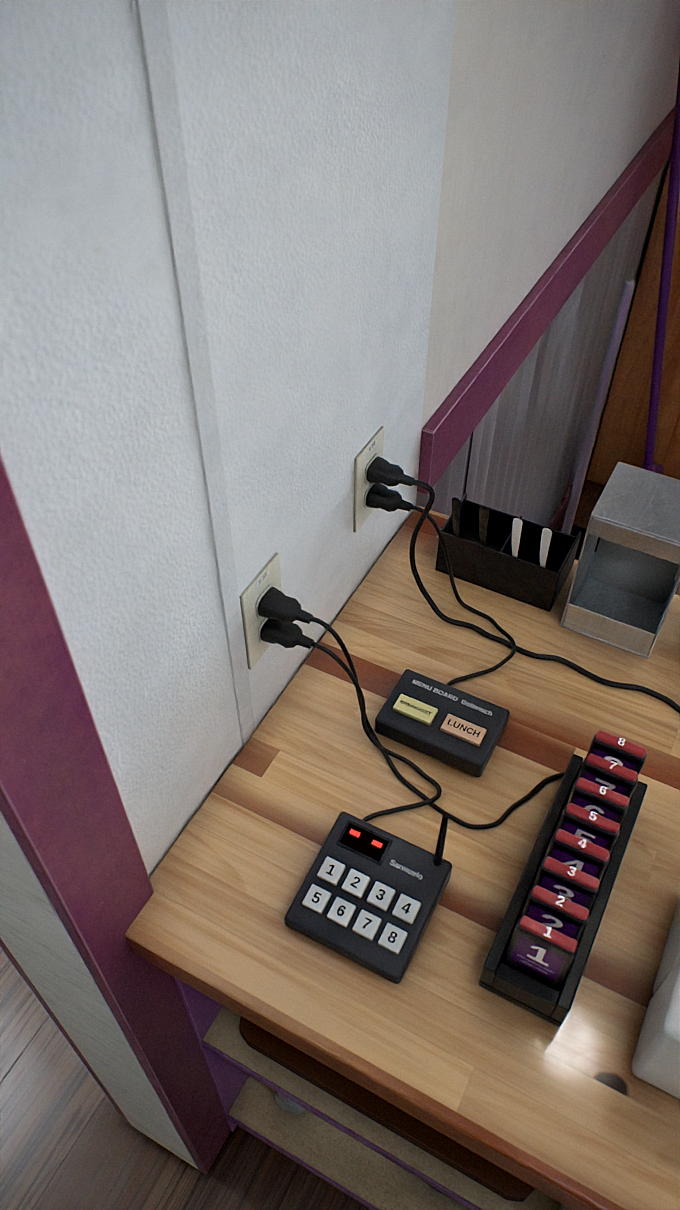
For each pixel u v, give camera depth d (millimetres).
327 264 787
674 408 2464
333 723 1026
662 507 992
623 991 826
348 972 837
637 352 2408
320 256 770
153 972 966
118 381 584
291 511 905
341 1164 1432
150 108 521
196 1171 1528
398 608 1146
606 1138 746
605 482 2733
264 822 942
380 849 883
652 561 1112
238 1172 1527
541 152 1230
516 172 1164
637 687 1054
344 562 1103
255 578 880
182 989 1056
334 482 981
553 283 1484
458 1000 821
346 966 841
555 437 2058
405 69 788
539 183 1273
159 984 996
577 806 814
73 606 628
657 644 1106
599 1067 783
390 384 1028
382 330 950
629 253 2083
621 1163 734
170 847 933
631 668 1081
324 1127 1467
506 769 986
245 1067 1177
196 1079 1262
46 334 511
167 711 816
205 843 925
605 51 1336
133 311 573
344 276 825
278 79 625
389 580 1179
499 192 1131
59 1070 1634
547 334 1610
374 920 842
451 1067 783
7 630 545
